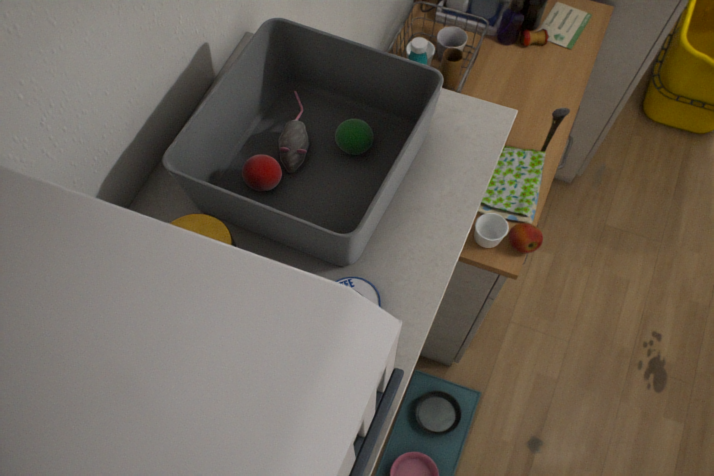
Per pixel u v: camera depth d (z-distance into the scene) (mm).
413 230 700
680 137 2483
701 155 2447
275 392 329
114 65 600
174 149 634
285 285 354
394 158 736
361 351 355
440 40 1518
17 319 346
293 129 716
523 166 1387
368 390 356
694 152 2453
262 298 351
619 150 2458
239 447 317
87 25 546
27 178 384
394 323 372
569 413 2028
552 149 1427
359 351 354
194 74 743
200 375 332
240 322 345
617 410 2031
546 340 2132
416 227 701
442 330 1787
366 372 356
